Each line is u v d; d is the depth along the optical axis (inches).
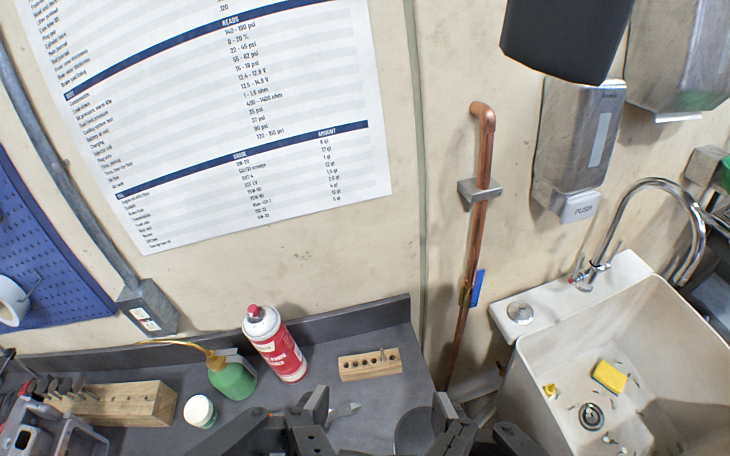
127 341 22.52
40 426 12.32
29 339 21.02
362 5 10.88
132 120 12.05
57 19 8.01
